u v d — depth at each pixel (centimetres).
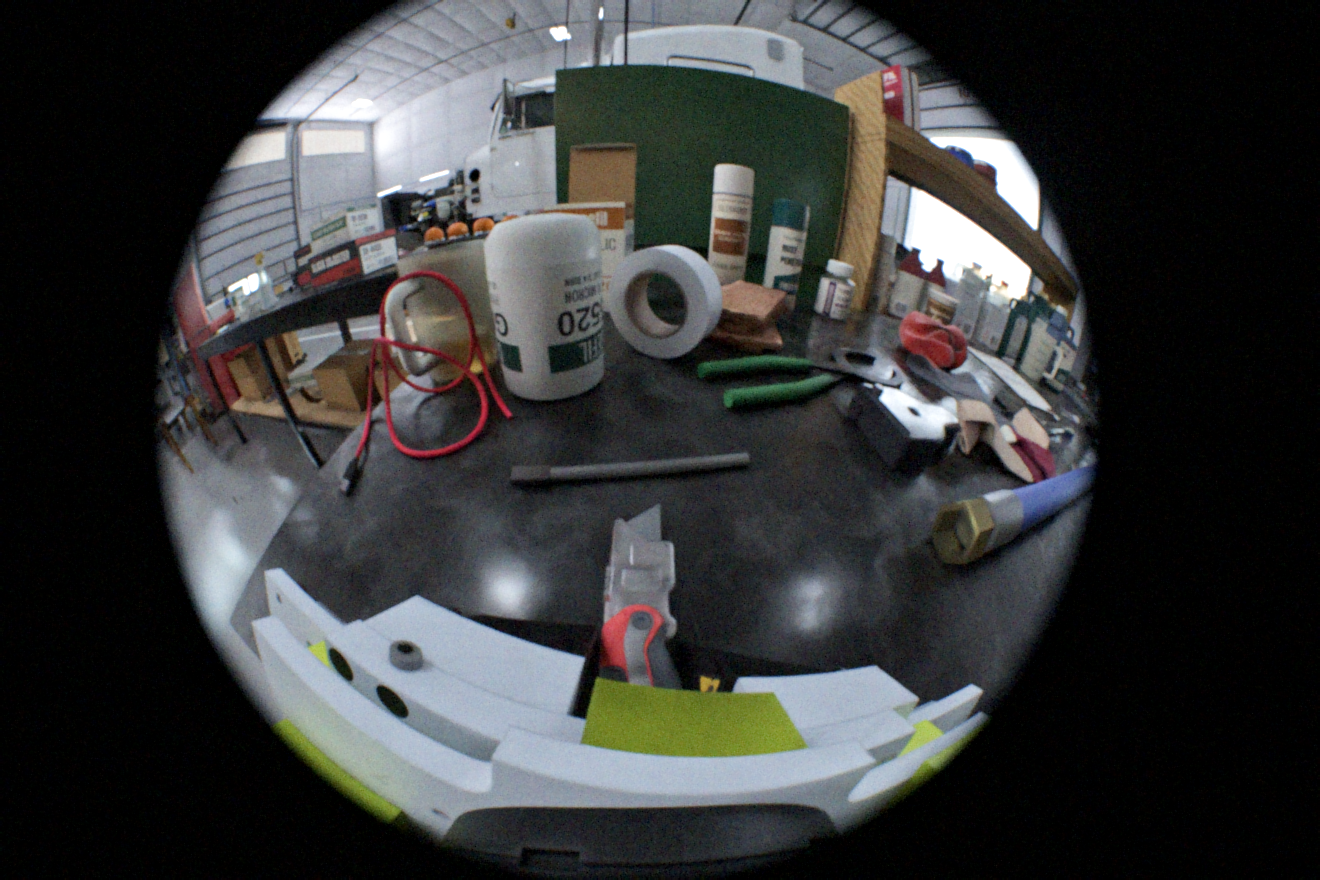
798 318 47.8
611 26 439.7
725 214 42.9
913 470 19.2
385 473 18.7
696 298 27.4
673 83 49.2
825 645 10.5
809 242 71.5
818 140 52.9
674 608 12.9
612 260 40.8
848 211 63.2
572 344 24.0
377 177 792.5
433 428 23.1
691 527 16.6
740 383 29.2
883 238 57.3
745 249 46.4
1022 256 51.8
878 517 16.1
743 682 5.1
